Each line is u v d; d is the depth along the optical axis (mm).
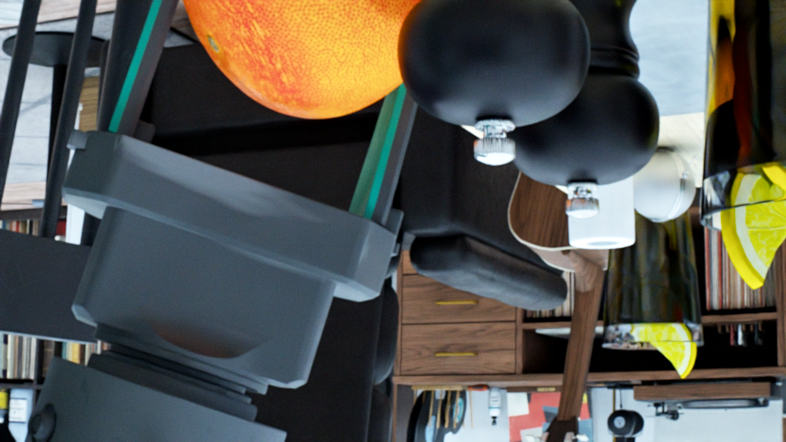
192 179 467
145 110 2975
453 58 383
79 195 472
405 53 399
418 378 4607
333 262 467
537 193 2571
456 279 2636
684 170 922
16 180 5125
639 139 464
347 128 2769
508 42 377
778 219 452
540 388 4682
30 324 1021
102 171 468
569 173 473
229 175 469
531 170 482
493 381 4465
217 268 465
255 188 469
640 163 472
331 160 2667
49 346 5584
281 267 467
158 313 459
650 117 467
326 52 450
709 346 4510
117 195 464
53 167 1066
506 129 399
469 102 389
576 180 480
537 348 4600
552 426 2381
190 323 459
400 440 4860
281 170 2718
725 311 4252
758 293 4127
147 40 491
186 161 468
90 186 469
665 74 741
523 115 395
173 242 465
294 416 2458
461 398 4747
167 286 462
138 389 437
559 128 464
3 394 5636
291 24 446
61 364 460
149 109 2989
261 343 461
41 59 3398
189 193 466
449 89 388
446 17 386
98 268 461
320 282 468
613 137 460
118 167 466
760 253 445
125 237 464
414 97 405
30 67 3571
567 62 383
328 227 469
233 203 467
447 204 2528
